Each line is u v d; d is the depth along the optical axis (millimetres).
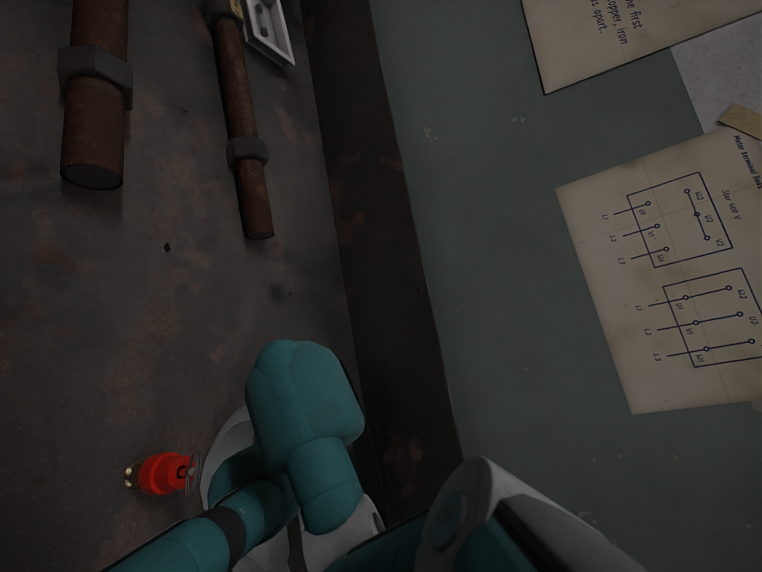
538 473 331
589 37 352
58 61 190
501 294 363
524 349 348
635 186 322
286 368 84
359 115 420
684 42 318
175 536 70
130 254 214
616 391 312
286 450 77
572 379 328
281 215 341
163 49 272
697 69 312
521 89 376
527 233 358
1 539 143
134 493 185
